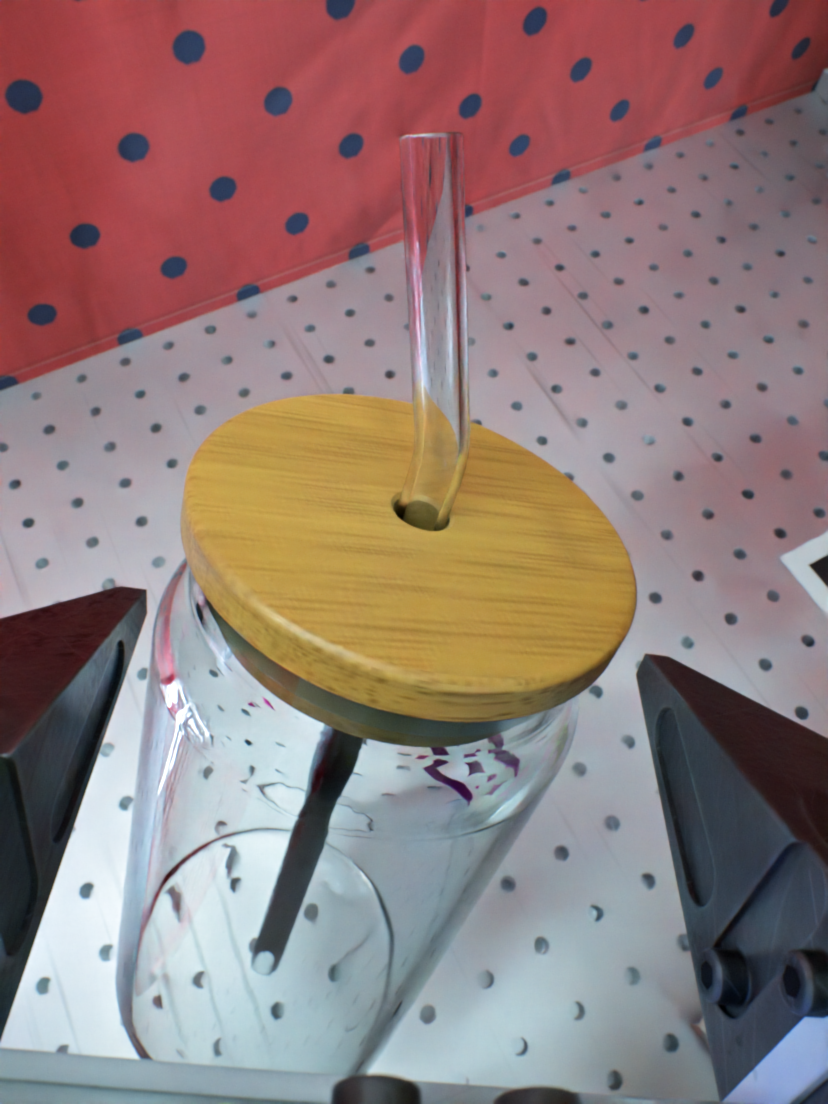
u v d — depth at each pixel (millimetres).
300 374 445
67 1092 65
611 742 352
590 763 348
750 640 374
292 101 385
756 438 430
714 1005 98
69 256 395
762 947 91
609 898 323
